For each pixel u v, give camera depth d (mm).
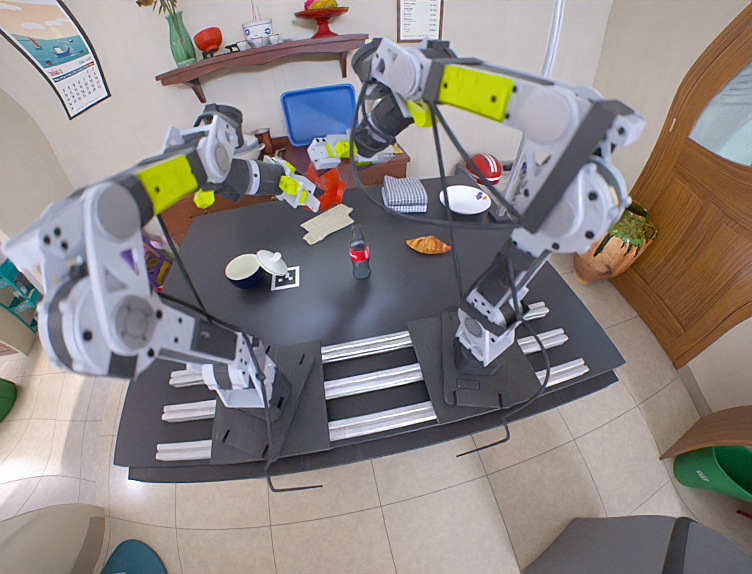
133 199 170
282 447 425
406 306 654
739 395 783
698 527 366
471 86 219
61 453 1014
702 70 718
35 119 808
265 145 1276
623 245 1266
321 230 863
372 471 1086
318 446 425
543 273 701
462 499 987
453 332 547
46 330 128
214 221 960
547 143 187
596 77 1332
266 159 469
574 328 582
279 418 449
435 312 637
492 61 1250
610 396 1196
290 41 942
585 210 194
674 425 1008
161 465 426
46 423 1120
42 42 653
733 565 317
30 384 1292
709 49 691
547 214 212
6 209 701
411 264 749
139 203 175
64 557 636
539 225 222
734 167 709
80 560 665
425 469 1079
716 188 807
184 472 424
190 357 272
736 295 788
